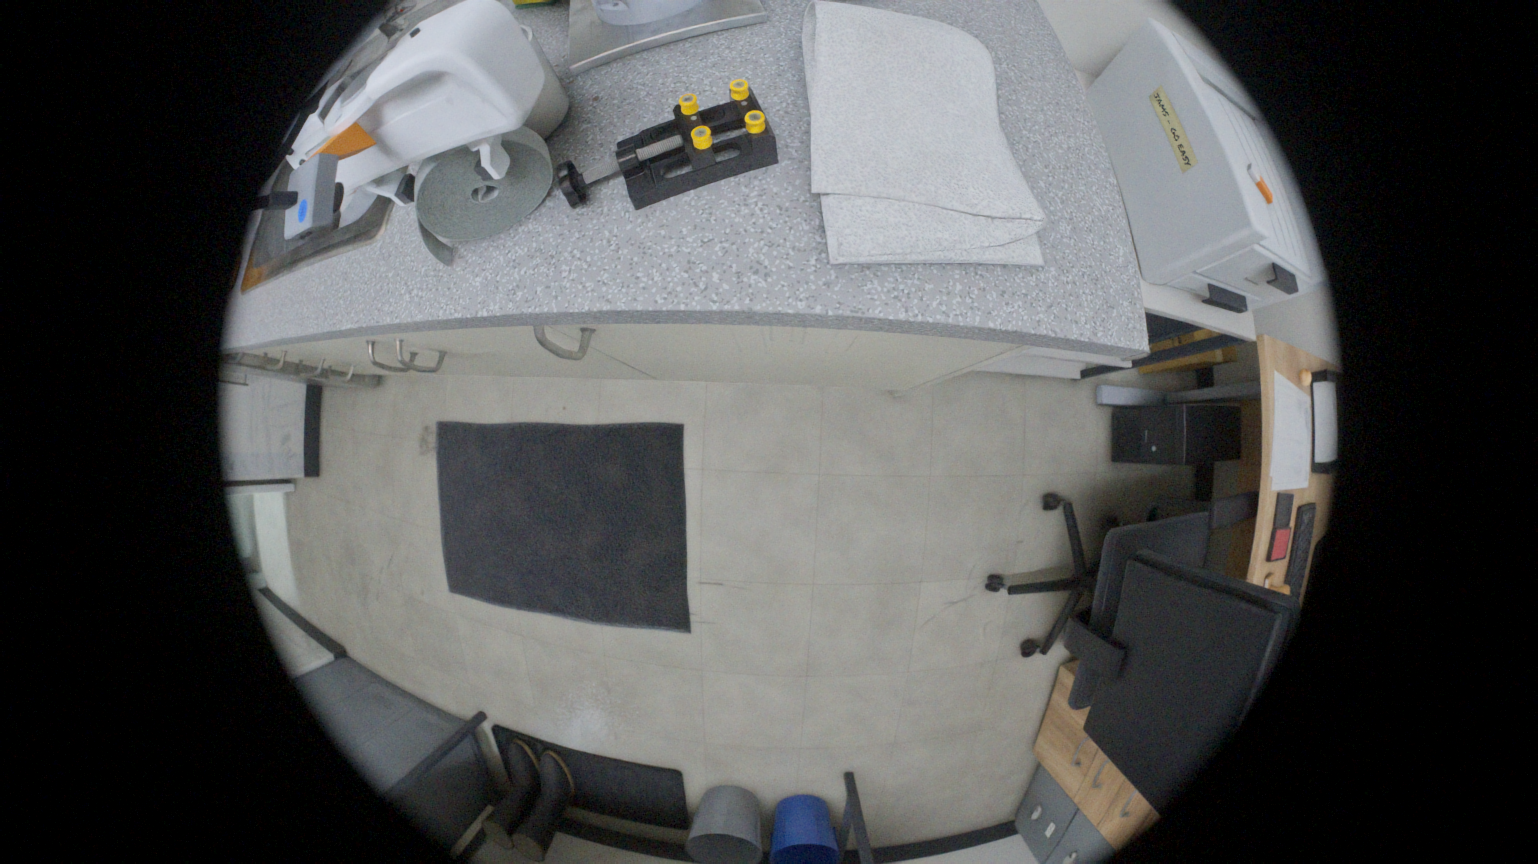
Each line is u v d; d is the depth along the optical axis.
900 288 0.287
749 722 1.123
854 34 0.254
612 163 0.264
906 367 0.716
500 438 1.178
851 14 0.246
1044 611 1.148
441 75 0.112
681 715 1.123
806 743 1.116
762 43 0.305
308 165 0.089
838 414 1.192
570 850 0.882
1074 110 0.303
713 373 0.892
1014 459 1.184
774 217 0.290
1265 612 0.248
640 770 1.096
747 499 1.175
